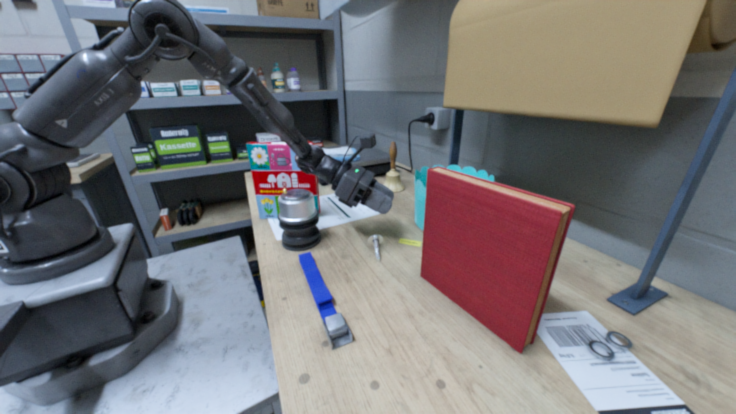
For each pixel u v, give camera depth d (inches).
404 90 43.37
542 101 17.67
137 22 12.87
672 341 14.55
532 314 13.04
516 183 28.15
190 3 60.52
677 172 17.45
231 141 73.40
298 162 22.01
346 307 17.47
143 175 54.98
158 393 16.25
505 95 19.99
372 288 19.02
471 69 22.36
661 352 14.00
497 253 13.90
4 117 55.23
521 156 27.10
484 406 11.94
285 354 14.55
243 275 26.20
